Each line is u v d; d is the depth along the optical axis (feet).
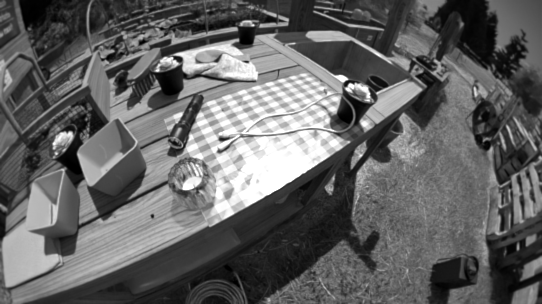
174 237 0.758
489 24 73.639
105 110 1.099
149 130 1.138
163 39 3.996
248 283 2.796
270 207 2.819
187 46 4.709
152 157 1.011
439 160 5.157
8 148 0.368
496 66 79.141
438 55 7.926
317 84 1.669
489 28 76.550
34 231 0.354
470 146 5.793
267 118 1.303
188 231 0.788
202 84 1.509
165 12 8.201
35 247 0.398
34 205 0.442
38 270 0.321
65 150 0.654
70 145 0.687
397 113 2.012
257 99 1.427
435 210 3.832
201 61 1.565
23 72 1.130
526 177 2.520
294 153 1.137
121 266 0.604
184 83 1.506
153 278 1.790
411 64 6.130
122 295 1.431
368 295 2.609
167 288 1.894
